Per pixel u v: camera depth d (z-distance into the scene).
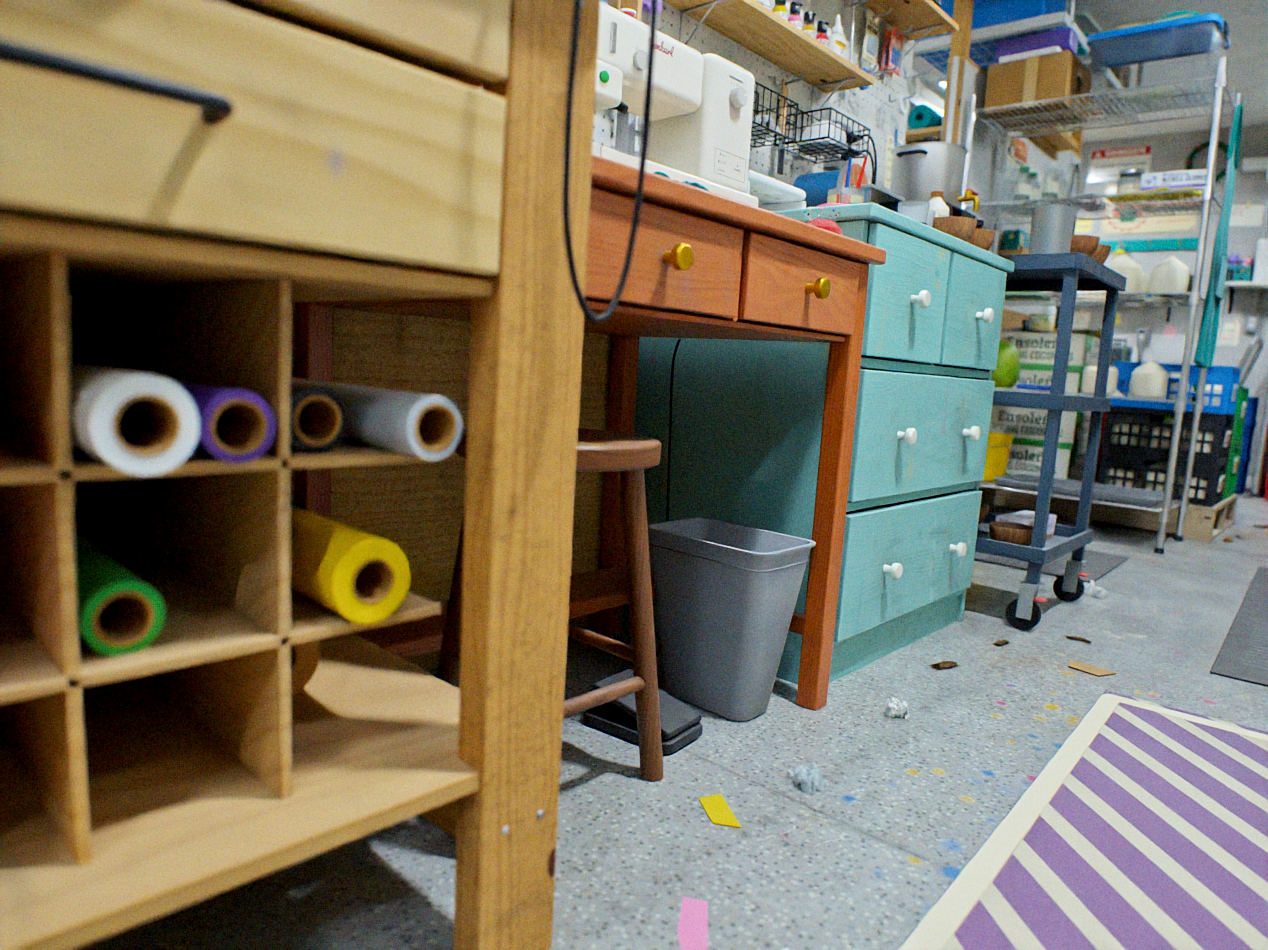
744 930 0.806
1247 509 4.334
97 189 0.415
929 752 1.227
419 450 0.619
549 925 0.757
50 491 0.491
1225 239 2.927
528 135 0.616
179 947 0.727
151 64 0.424
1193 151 5.467
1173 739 1.302
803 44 1.779
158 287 0.725
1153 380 2.983
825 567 1.327
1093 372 3.100
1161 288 2.910
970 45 3.440
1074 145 4.070
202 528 0.690
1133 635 1.890
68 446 0.479
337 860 0.876
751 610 1.235
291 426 0.604
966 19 3.245
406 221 0.549
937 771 1.167
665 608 1.354
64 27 0.393
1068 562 2.147
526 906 0.730
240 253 0.485
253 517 0.614
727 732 1.259
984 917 0.835
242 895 0.806
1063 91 3.091
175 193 0.442
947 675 1.562
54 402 0.471
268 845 0.553
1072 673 1.609
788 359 1.445
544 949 0.756
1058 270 1.992
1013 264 1.807
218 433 0.603
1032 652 1.727
